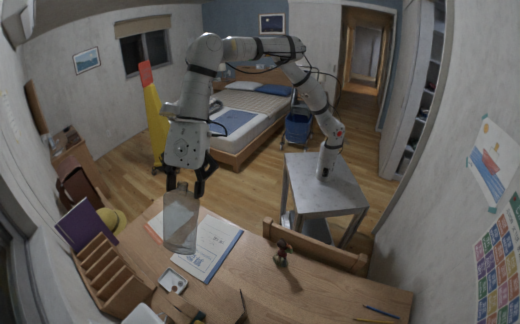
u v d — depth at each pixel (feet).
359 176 6.719
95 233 1.802
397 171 6.442
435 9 2.898
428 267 1.532
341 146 2.806
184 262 2.041
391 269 2.646
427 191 2.361
